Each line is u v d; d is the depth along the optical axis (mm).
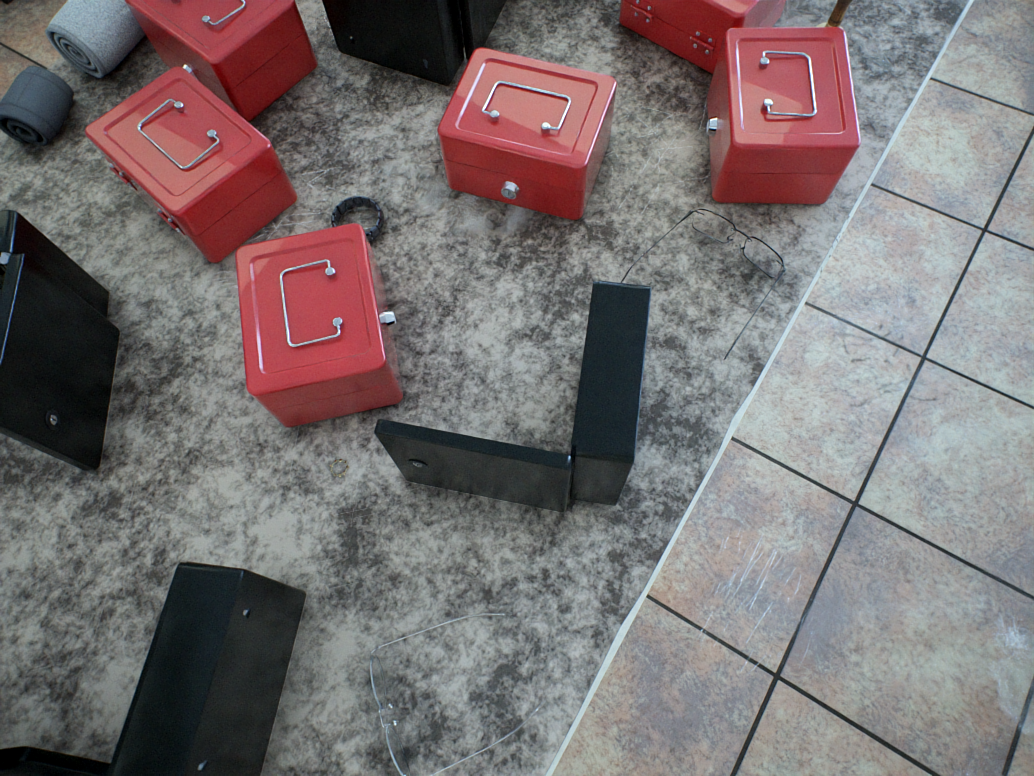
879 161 931
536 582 739
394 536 763
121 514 785
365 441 806
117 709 709
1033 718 1478
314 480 791
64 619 744
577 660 708
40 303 733
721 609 1578
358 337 743
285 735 693
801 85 849
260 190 877
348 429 813
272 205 908
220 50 903
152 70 1038
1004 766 1450
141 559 765
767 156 827
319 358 735
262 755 678
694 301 860
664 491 771
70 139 993
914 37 1005
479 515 768
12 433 682
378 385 762
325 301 761
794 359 1803
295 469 797
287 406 760
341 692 706
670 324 849
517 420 809
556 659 709
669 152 947
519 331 853
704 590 1595
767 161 834
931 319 1832
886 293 1865
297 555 759
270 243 789
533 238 904
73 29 969
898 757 1459
